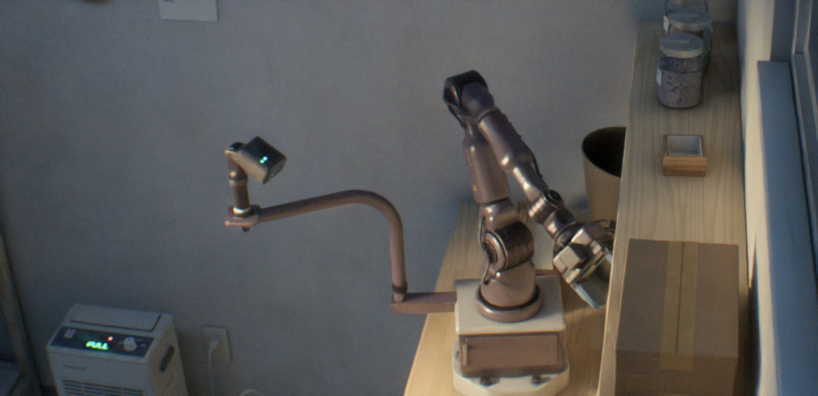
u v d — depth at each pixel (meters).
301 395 3.598
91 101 3.250
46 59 3.210
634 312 1.872
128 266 3.462
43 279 3.515
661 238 2.223
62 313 3.561
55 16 3.155
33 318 3.582
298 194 3.310
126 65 3.196
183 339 3.553
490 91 3.139
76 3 3.135
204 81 3.195
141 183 3.341
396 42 3.106
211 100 3.216
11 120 3.299
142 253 3.438
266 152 2.278
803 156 1.682
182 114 3.241
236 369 3.580
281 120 3.222
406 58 3.121
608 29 3.047
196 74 3.189
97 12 3.140
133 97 3.233
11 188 3.392
